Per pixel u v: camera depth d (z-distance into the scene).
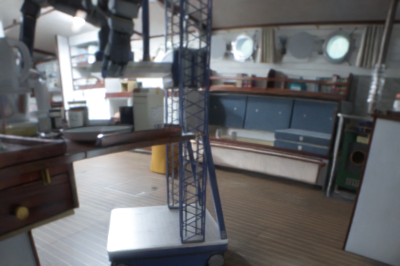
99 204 2.491
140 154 4.506
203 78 1.182
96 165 3.816
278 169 3.228
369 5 2.370
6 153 0.532
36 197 0.627
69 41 4.383
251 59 3.497
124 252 1.421
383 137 1.501
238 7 2.879
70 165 0.672
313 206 2.645
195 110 3.910
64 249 1.781
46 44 4.791
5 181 0.556
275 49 3.214
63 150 0.634
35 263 1.067
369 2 2.323
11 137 0.839
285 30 3.121
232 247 1.878
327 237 2.073
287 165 3.153
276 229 2.151
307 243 1.973
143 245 1.464
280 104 3.488
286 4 2.650
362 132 2.533
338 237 2.083
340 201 2.832
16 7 3.121
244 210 2.462
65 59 4.493
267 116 3.630
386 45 2.280
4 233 0.596
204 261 1.568
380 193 1.635
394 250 1.716
